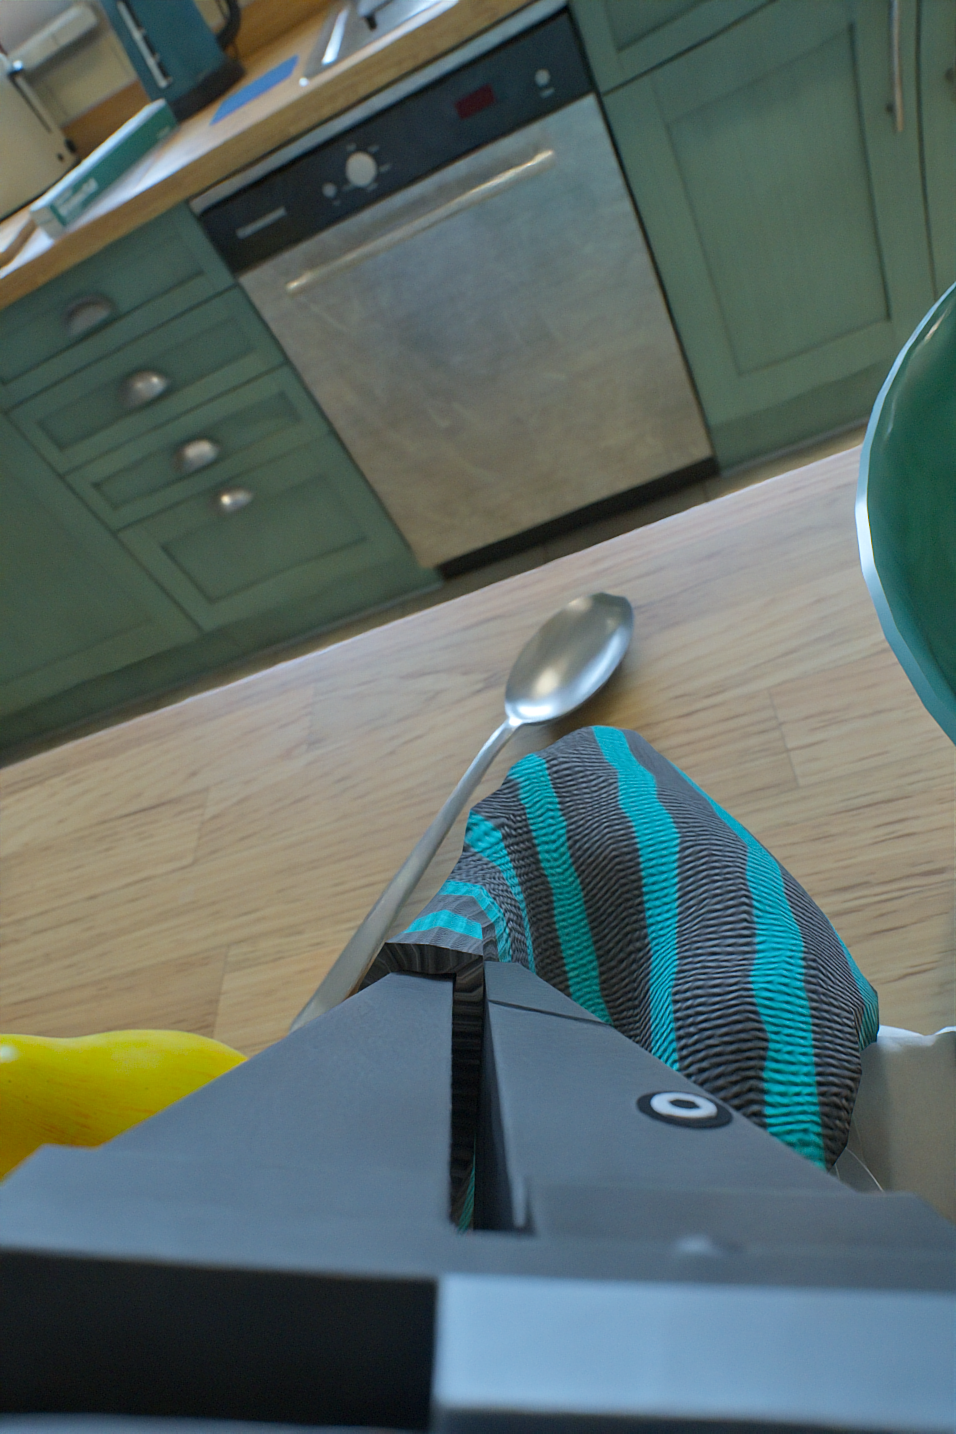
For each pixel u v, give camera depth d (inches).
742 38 48.53
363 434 65.10
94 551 72.61
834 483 13.12
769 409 67.48
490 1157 3.41
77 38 66.53
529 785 7.47
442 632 14.95
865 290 58.85
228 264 56.25
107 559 73.21
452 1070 4.63
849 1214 2.14
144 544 72.22
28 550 72.76
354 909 12.17
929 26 48.69
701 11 47.67
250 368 61.82
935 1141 6.70
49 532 71.55
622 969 6.74
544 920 7.00
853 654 11.20
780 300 59.33
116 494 69.18
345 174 52.60
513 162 52.42
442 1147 2.68
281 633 82.67
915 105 50.99
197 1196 2.03
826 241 56.56
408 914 11.73
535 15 47.35
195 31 58.61
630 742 8.37
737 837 7.10
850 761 10.34
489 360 61.29
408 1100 3.03
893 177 53.57
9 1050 7.72
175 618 77.86
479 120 50.67
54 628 78.84
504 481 68.10
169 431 65.11
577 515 74.38
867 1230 2.06
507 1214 2.53
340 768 14.00
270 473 67.77
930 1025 8.35
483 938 5.39
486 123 50.79
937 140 52.24
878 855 9.54
